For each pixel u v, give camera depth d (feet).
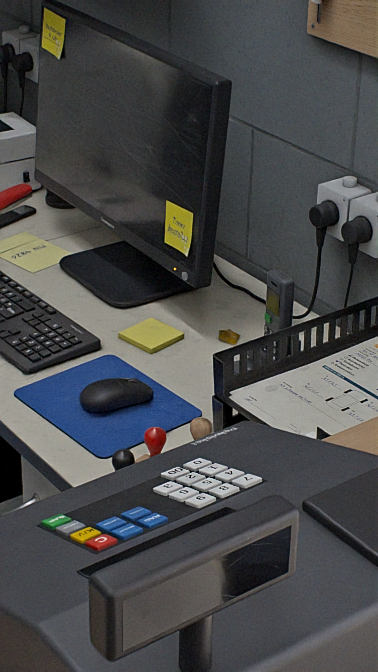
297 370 6.207
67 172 7.616
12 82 9.533
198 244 6.626
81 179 7.494
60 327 6.870
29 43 8.838
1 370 6.612
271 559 2.945
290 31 6.848
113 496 3.865
